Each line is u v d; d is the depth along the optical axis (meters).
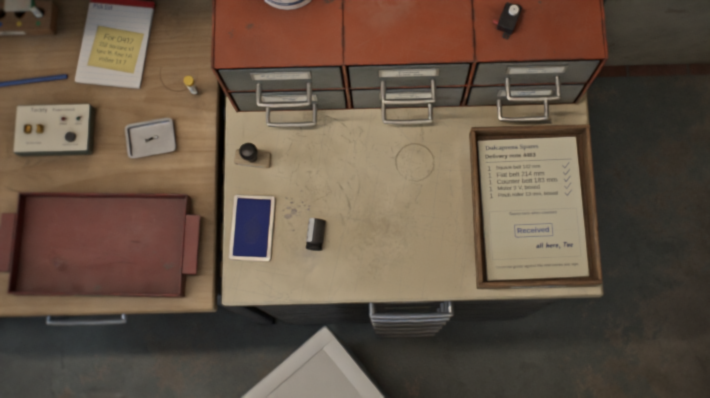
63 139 1.489
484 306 1.777
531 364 2.256
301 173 1.446
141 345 2.276
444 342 2.271
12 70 1.551
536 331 2.276
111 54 1.548
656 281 2.304
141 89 1.541
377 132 1.461
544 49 1.265
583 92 1.409
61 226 1.480
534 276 1.391
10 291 1.433
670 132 2.400
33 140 1.489
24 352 2.275
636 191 2.361
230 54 1.268
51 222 1.482
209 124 1.524
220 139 1.543
